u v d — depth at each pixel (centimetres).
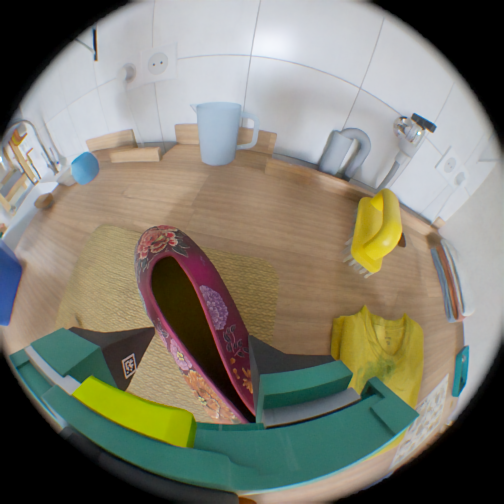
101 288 12.5
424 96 8.0
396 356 10.3
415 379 7.4
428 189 24.0
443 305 16.2
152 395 8.3
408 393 6.8
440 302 16.6
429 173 20.6
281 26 8.0
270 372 5.2
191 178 23.4
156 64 13.3
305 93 18.6
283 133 26.7
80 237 15.2
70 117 16.5
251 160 28.2
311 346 13.1
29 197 22.9
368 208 20.1
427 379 8.4
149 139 29.6
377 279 17.9
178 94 20.4
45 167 30.1
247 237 18.8
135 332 7.8
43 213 15.5
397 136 18.3
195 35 9.6
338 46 8.8
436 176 19.8
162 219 18.6
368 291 16.8
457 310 11.8
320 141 26.3
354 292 16.6
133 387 8.1
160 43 9.5
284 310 14.9
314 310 15.1
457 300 12.7
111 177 22.5
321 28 6.7
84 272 12.7
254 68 16.0
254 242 18.6
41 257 11.3
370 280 17.7
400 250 21.9
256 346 8.2
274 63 14.7
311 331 13.9
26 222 23.5
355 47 7.7
